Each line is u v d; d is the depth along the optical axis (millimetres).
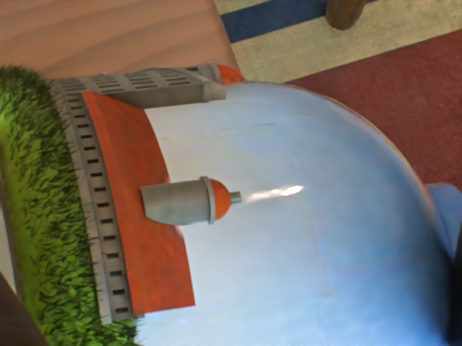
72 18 423
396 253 152
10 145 144
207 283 144
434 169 1227
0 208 182
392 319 150
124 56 421
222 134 153
